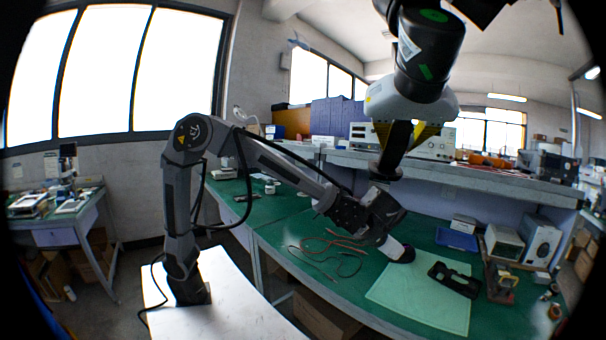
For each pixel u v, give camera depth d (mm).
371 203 292
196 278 277
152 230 1296
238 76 1698
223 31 1555
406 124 268
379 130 251
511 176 314
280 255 540
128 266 878
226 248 1579
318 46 2631
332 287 395
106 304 403
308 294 828
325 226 745
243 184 1307
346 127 1282
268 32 1821
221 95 1703
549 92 1237
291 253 542
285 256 526
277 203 984
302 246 590
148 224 1265
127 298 580
